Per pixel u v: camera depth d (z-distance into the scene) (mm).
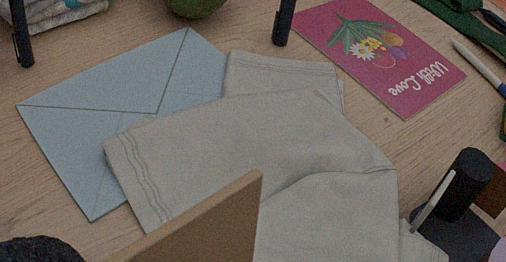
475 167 288
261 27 460
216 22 457
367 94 410
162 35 433
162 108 365
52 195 301
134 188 306
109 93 369
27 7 386
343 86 413
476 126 401
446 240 308
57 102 356
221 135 332
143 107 363
